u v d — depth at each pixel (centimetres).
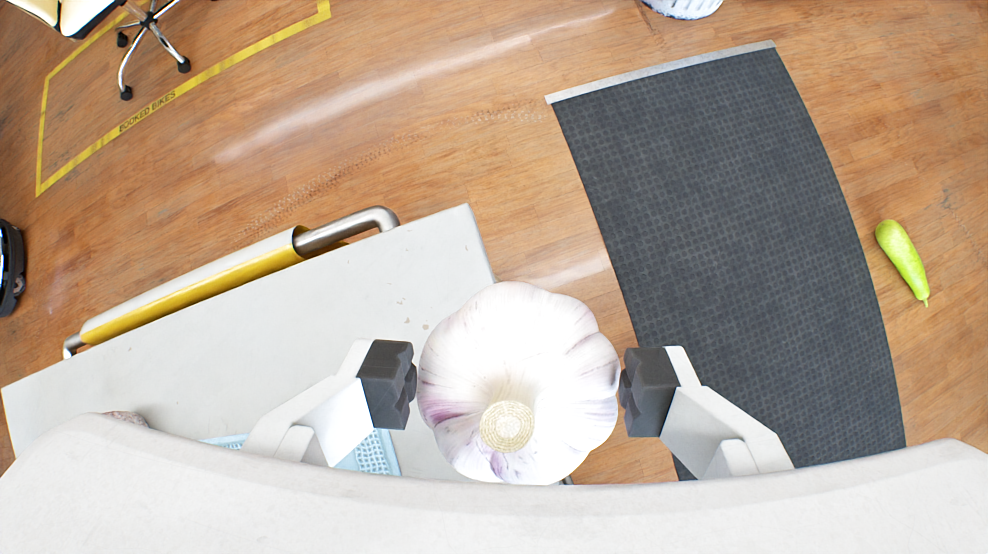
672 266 118.5
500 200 124.8
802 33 123.5
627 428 9.7
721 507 5.1
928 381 106.4
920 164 114.8
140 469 5.3
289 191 130.7
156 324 36.2
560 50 128.9
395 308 34.4
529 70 128.8
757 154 120.0
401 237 35.0
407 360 10.2
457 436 10.4
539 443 9.9
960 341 106.3
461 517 5.2
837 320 112.2
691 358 115.2
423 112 129.9
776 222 117.3
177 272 131.4
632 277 119.1
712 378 114.0
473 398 10.2
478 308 11.3
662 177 121.5
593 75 127.1
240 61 139.1
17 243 134.9
